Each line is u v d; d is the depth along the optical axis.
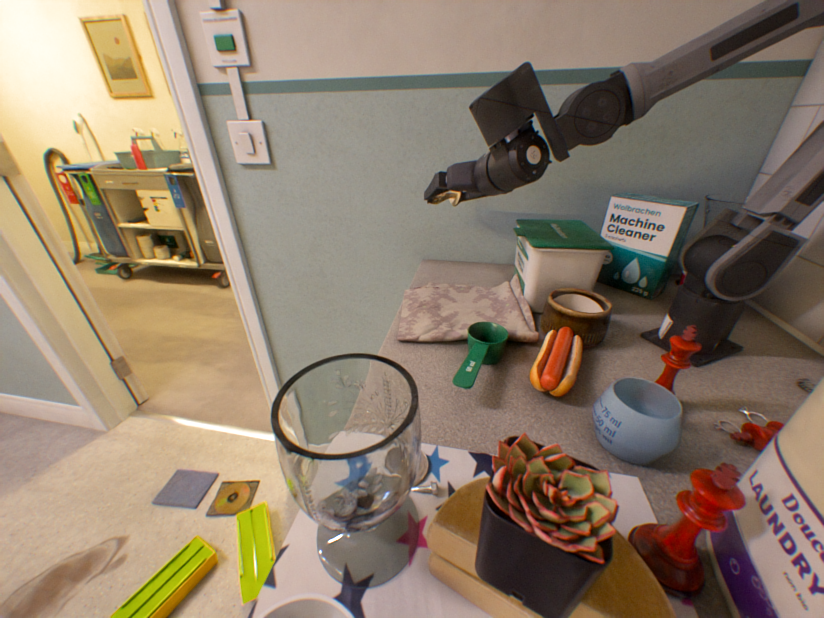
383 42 0.598
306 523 0.264
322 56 0.627
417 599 0.221
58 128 2.942
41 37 2.587
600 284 0.653
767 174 0.566
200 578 0.976
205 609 0.922
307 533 0.258
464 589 0.216
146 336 2.136
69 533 1.099
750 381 0.405
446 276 0.695
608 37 0.537
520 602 0.196
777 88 0.528
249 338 1.011
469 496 0.224
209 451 1.372
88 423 1.467
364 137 0.682
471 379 0.360
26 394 1.477
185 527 1.112
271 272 0.894
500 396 0.387
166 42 0.651
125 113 2.756
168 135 2.778
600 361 0.442
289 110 0.685
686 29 0.516
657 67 0.321
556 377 0.357
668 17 0.513
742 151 0.575
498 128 0.372
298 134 0.705
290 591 0.226
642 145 0.599
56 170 3.163
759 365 0.431
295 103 0.676
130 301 2.572
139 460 1.338
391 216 0.753
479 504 0.219
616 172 0.627
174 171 2.328
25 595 0.954
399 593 0.224
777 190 0.356
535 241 0.499
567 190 0.658
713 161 0.590
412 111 0.643
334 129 0.686
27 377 1.404
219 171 0.774
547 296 0.532
